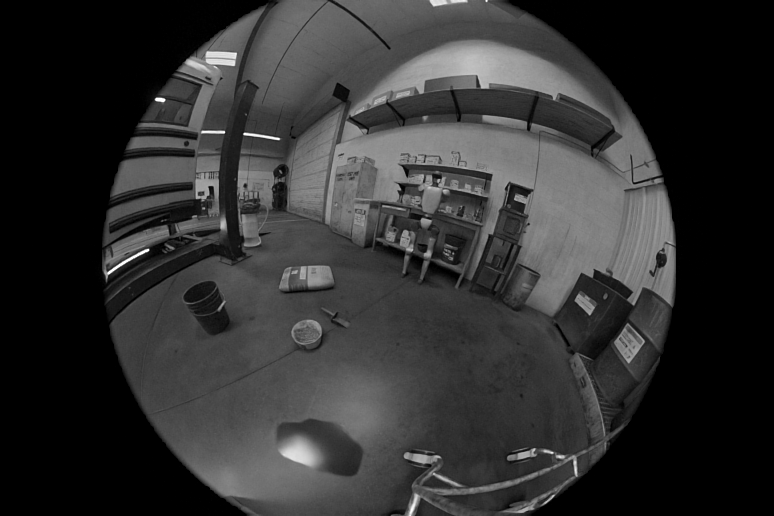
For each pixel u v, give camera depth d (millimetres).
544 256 1276
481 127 1293
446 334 954
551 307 1257
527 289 1217
